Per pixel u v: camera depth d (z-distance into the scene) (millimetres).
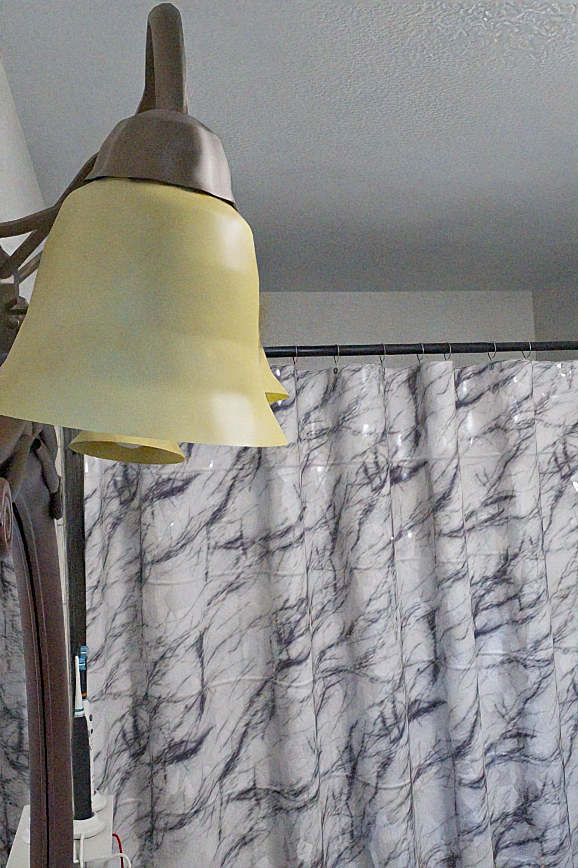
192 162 362
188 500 1707
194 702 1664
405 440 1898
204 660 1702
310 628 1778
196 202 355
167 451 1112
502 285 2671
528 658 1817
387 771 1710
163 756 1646
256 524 1777
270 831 1726
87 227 348
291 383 1758
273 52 1090
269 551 1738
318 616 1817
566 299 2571
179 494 1695
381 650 1734
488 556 1900
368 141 1410
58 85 1152
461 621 1765
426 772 1829
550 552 1908
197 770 1651
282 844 1704
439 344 1874
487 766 1853
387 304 2676
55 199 1626
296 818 1667
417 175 1592
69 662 1652
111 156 364
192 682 1666
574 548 1927
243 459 1796
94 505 1690
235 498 1793
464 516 1902
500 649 1876
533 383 1927
